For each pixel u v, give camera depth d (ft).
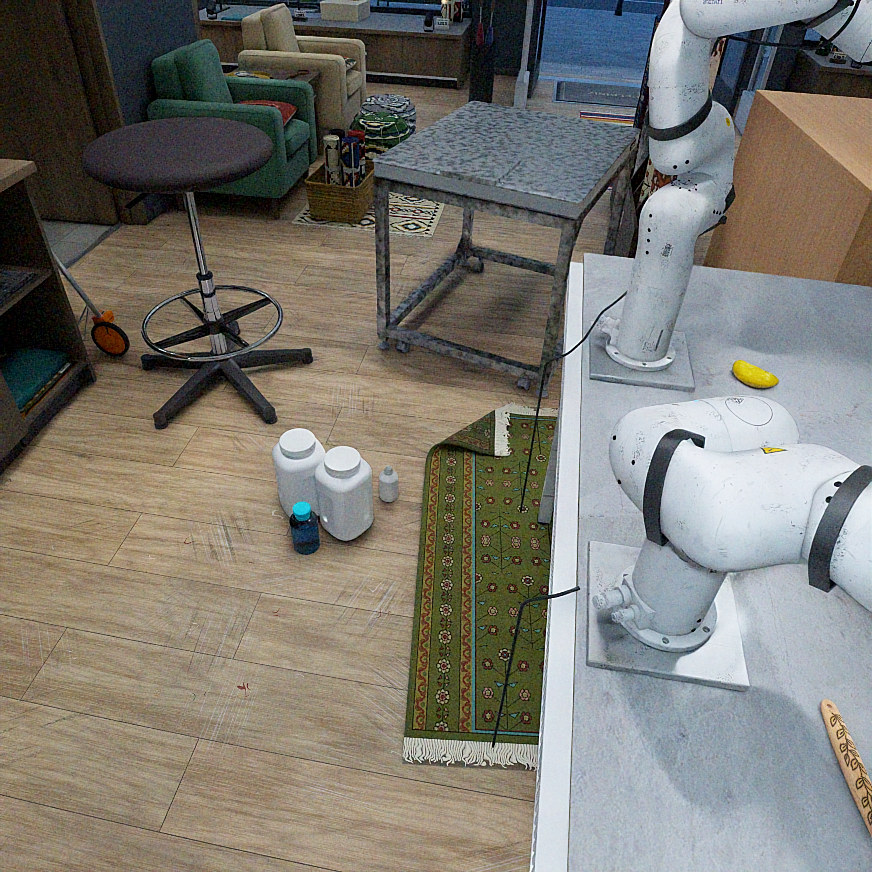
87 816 4.776
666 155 3.291
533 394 8.731
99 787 4.933
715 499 1.657
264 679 5.645
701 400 2.092
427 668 5.744
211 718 5.372
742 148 9.168
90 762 5.068
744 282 4.930
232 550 6.668
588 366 4.048
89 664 5.684
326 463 6.283
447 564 6.589
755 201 8.659
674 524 1.807
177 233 12.000
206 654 5.801
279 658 5.798
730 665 2.521
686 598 2.418
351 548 6.736
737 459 1.708
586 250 11.955
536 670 5.758
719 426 1.981
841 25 2.756
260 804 4.894
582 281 4.871
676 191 3.380
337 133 12.298
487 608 6.220
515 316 10.175
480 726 5.370
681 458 1.785
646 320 3.800
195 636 5.929
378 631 6.032
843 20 2.738
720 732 2.366
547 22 28.877
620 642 2.585
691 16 2.782
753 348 4.259
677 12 3.099
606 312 4.532
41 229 7.298
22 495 7.123
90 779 4.973
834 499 1.588
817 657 2.602
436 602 6.253
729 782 2.234
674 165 3.301
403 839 4.749
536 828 2.175
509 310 10.302
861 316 4.619
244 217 12.583
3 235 7.410
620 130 8.884
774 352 4.233
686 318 4.510
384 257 8.447
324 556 6.650
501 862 4.654
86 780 4.966
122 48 10.778
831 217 6.787
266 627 6.024
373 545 6.774
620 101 19.452
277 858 4.627
